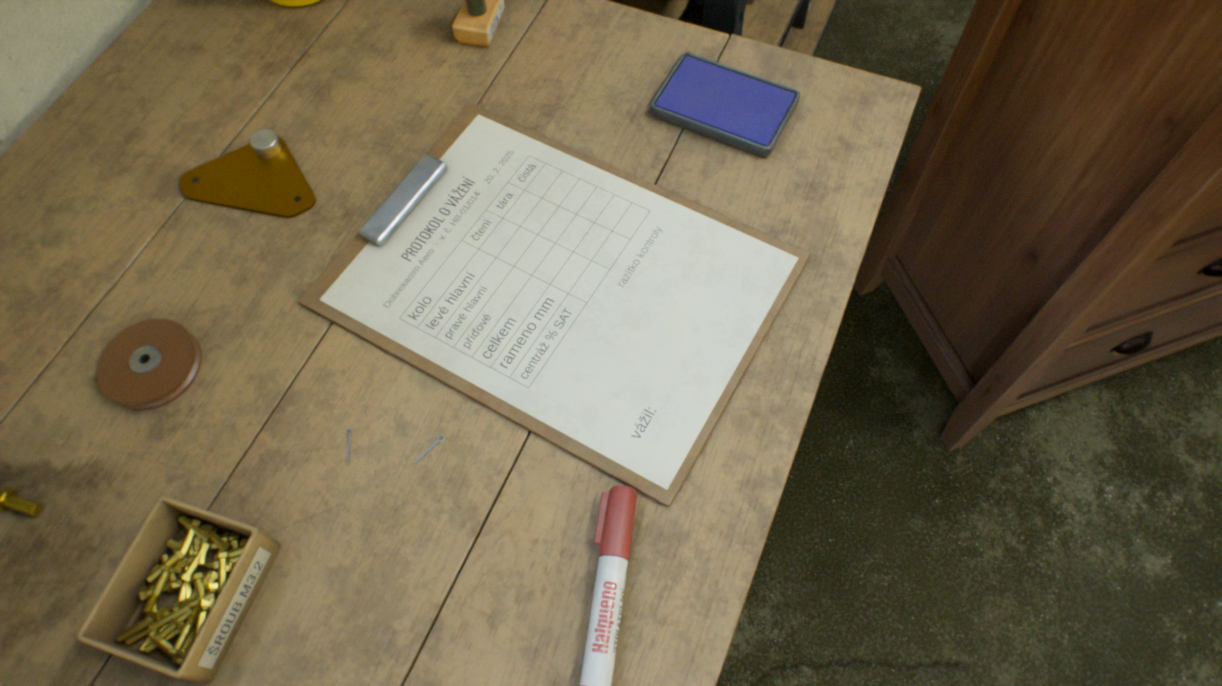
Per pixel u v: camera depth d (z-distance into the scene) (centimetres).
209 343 61.1
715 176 67.4
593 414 57.3
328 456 56.7
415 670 50.2
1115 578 139.1
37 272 64.3
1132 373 156.7
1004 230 119.2
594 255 63.5
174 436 57.7
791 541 143.1
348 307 61.7
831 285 62.4
